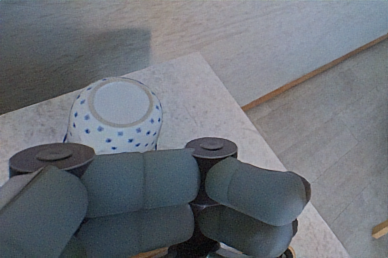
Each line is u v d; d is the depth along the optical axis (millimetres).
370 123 2035
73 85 638
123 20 579
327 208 1601
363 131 1972
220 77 1086
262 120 1656
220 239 96
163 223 93
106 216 88
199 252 99
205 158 89
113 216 89
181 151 89
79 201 71
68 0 474
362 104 2081
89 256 85
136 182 81
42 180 67
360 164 1838
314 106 1873
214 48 888
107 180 78
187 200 89
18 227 56
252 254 92
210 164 89
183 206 96
